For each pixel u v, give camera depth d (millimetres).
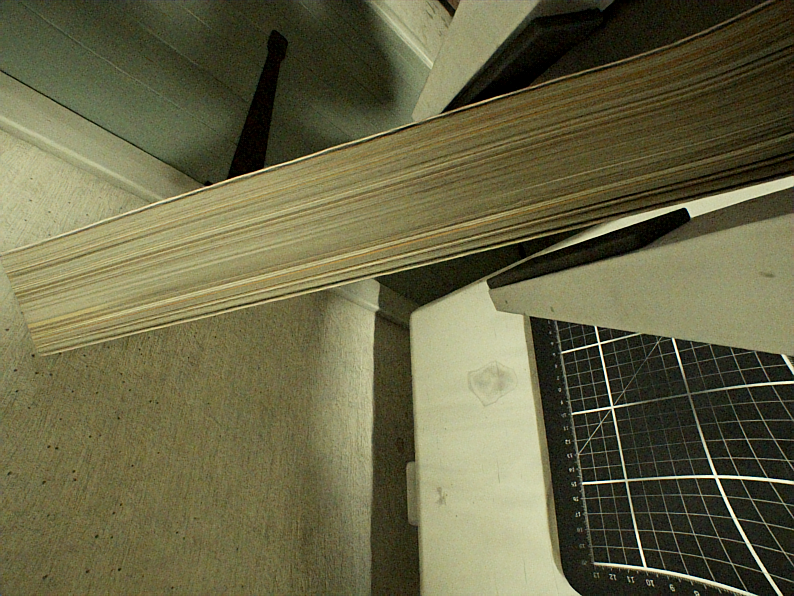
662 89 61
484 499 358
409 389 627
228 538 375
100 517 315
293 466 448
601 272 59
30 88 389
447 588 350
